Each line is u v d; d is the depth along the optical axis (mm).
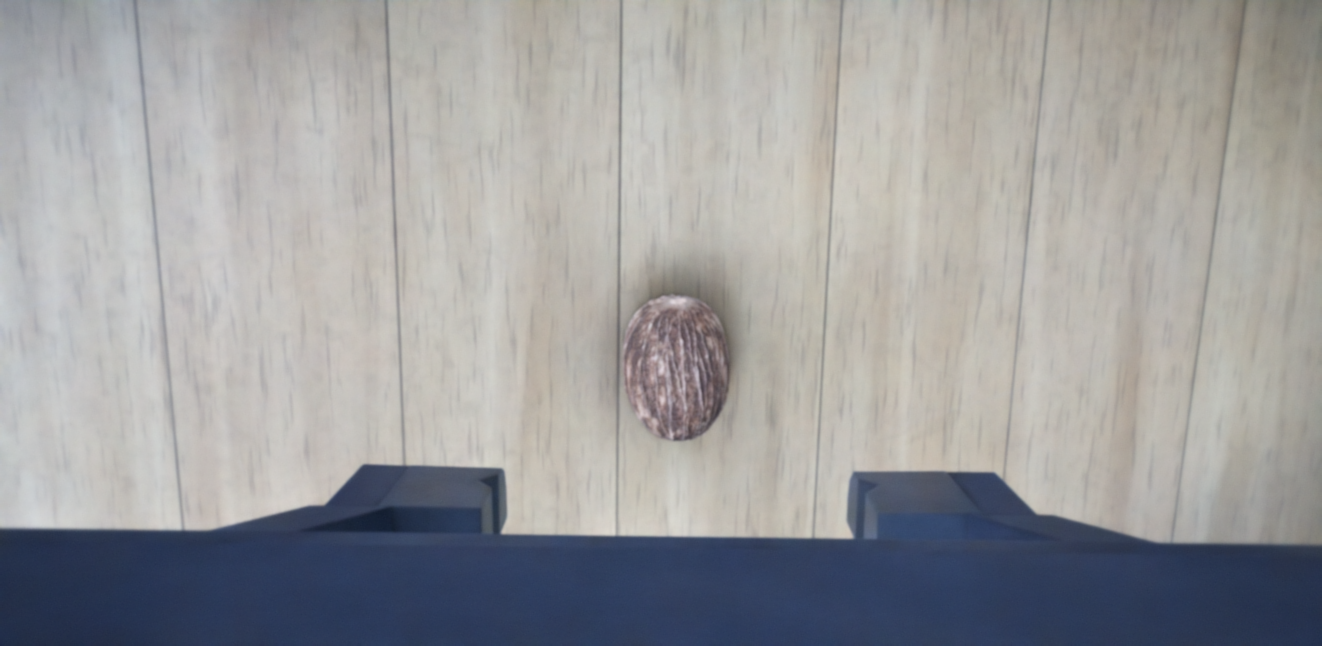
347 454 229
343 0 208
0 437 217
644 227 227
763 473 245
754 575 67
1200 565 69
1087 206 242
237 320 219
